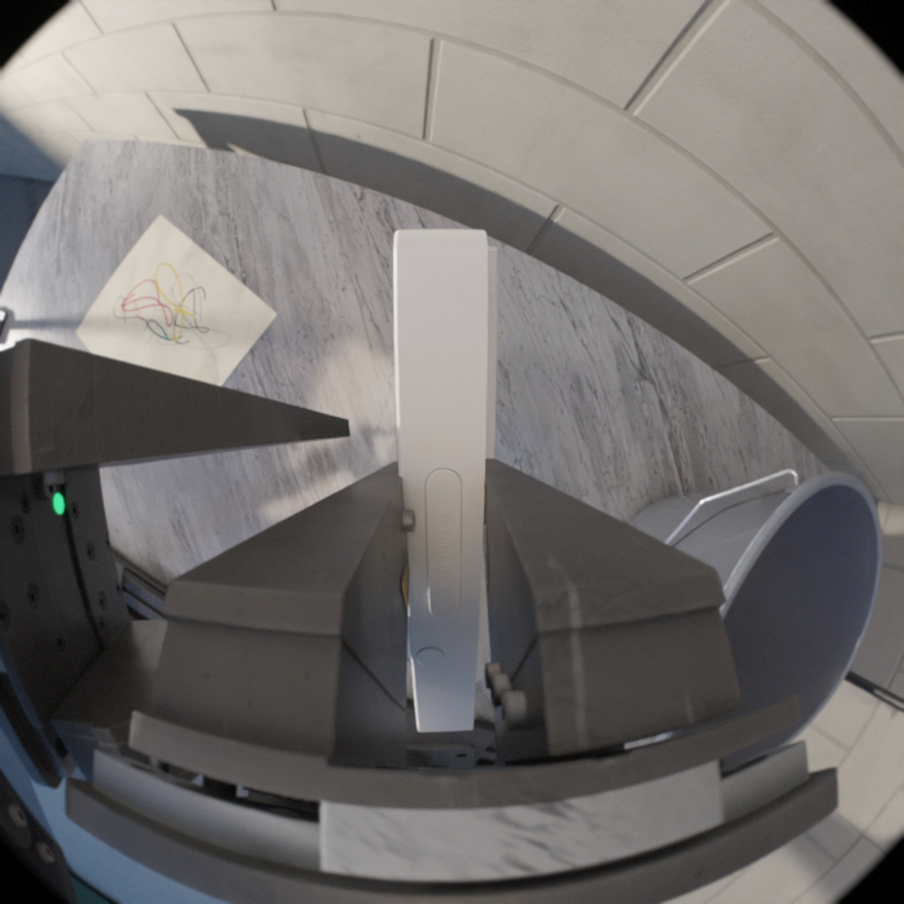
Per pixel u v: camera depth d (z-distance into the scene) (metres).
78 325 0.428
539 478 0.501
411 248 0.092
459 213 0.625
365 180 0.622
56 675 0.055
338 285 0.467
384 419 0.480
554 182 0.445
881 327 0.284
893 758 0.259
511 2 0.193
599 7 0.166
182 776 0.060
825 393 0.493
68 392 0.054
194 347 0.452
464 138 0.427
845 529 0.304
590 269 0.612
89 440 0.058
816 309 0.359
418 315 0.097
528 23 0.214
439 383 0.103
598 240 0.524
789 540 0.400
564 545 0.059
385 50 0.298
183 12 0.207
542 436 0.499
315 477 0.476
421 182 0.572
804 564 0.379
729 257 0.397
